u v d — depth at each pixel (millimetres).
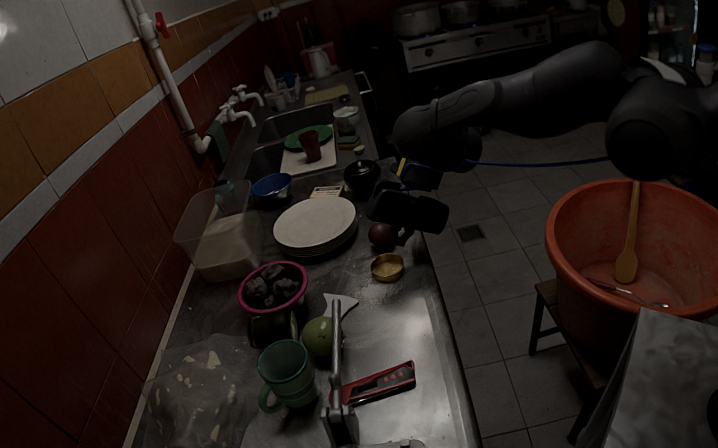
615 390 742
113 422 676
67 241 695
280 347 686
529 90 488
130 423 721
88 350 675
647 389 502
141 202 977
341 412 556
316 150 1434
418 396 618
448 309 1804
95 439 617
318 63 2614
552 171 2387
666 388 485
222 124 1691
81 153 784
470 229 2260
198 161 1370
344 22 3084
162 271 1000
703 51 1128
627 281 1082
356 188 1165
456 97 592
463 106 574
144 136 1052
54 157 702
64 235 690
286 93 2378
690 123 295
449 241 2192
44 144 680
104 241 803
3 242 548
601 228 1146
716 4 2002
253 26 2749
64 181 719
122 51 1010
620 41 2510
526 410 1261
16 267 564
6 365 494
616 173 2132
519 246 1966
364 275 912
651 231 1041
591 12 2274
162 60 1152
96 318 721
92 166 816
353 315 821
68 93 770
